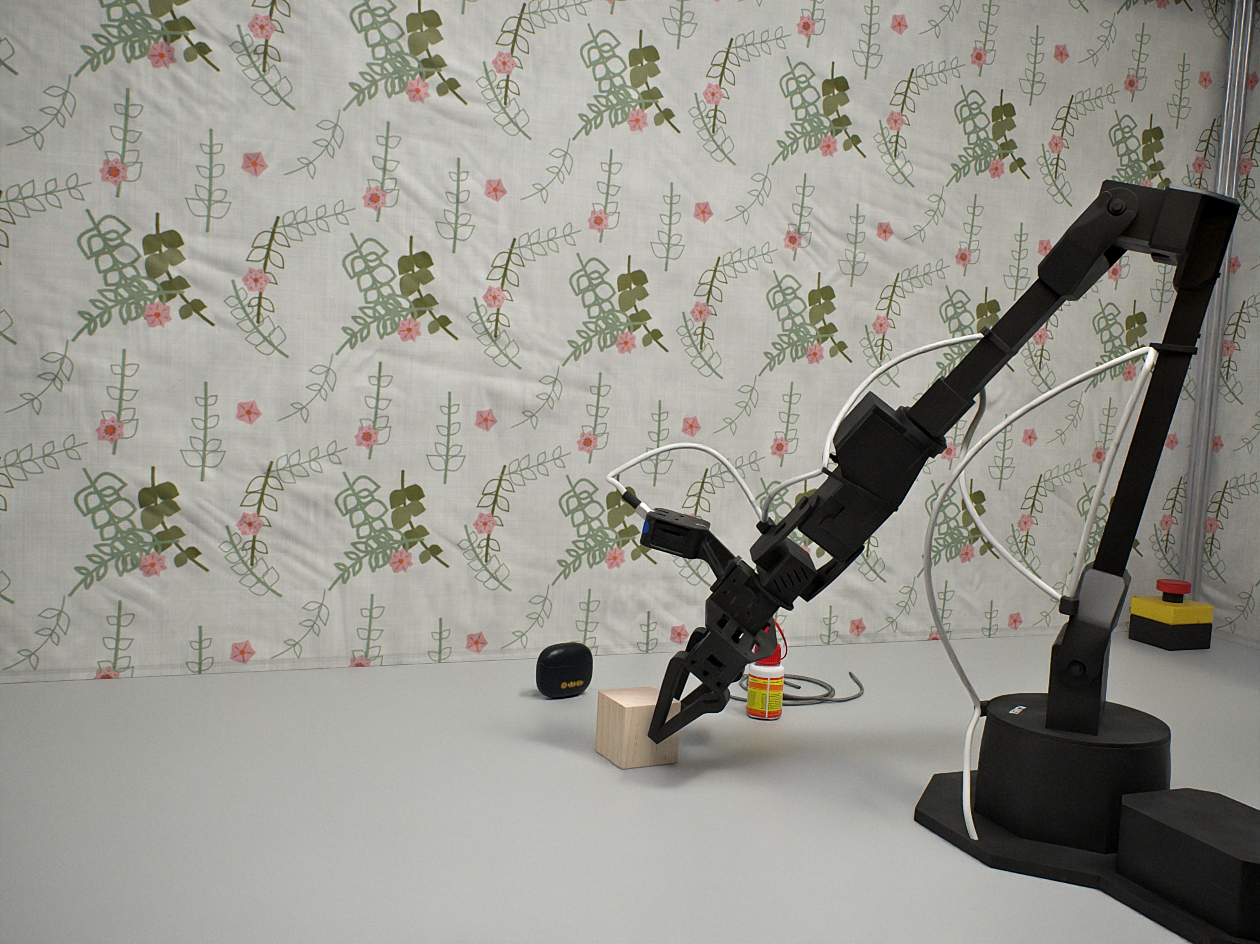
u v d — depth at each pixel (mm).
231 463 1157
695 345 1328
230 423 1153
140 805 831
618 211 1279
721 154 1317
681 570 1348
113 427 1115
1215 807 780
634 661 1302
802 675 1280
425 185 1200
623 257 1286
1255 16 1556
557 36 1235
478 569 1260
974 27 1423
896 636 1467
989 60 1435
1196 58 1553
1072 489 1547
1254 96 1555
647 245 1295
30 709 1030
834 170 1371
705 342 1332
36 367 1086
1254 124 1554
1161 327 1576
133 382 1117
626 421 1306
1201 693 1295
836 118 1366
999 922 721
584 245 1268
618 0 1256
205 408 1143
